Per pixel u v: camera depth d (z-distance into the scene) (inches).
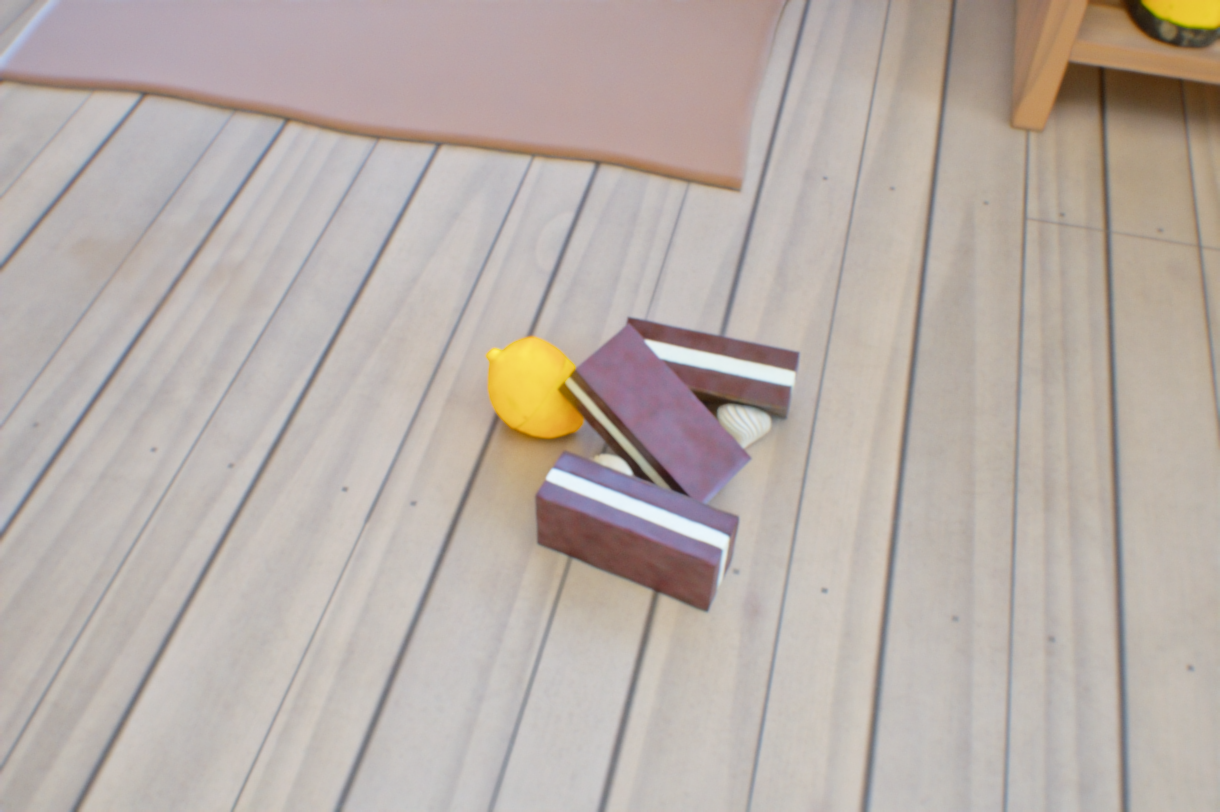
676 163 40.12
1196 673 28.16
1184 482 31.79
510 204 39.08
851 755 26.85
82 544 30.47
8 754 26.81
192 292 36.38
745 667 28.24
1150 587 29.69
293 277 36.82
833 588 29.65
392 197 39.29
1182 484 31.75
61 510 31.15
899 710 27.55
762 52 44.29
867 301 36.19
